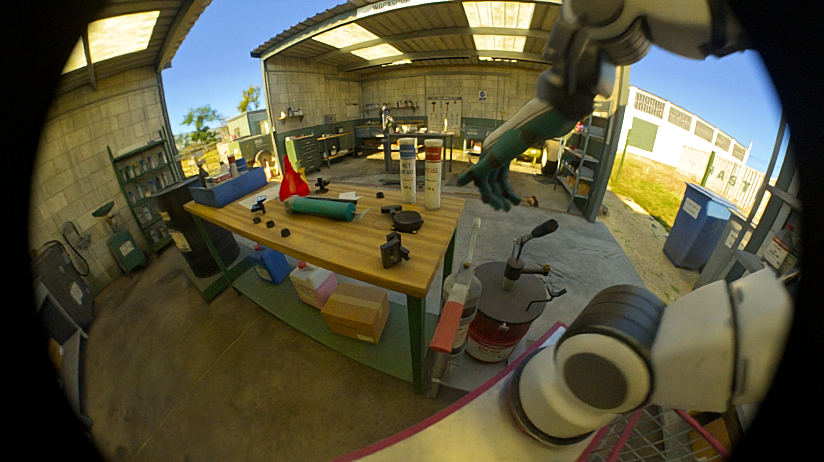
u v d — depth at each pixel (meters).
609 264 1.721
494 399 0.273
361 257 0.520
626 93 1.513
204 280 1.412
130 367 0.614
